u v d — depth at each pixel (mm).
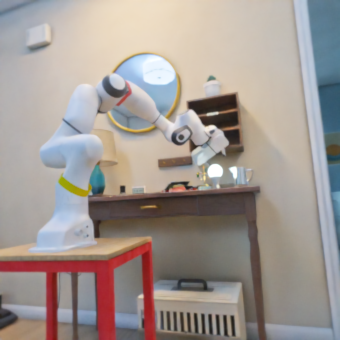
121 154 1840
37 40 2108
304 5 1554
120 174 1827
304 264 1433
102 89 1105
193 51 1750
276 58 1583
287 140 1520
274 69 1580
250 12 1658
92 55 1997
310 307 1405
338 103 4133
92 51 2001
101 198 1462
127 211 1444
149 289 1040
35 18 2212
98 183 1623
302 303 1418
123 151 1838
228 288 1395
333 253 1389
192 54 1750
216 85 1552
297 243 1453
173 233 1672
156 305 1303
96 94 1100
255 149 1569
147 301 1037
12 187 2111
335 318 1353
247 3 1670
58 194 940
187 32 1777
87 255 739
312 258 1424
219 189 1270
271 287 1471
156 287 1482
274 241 1489
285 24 1586
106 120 1904
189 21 1780
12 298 2006
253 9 1654
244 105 1614
